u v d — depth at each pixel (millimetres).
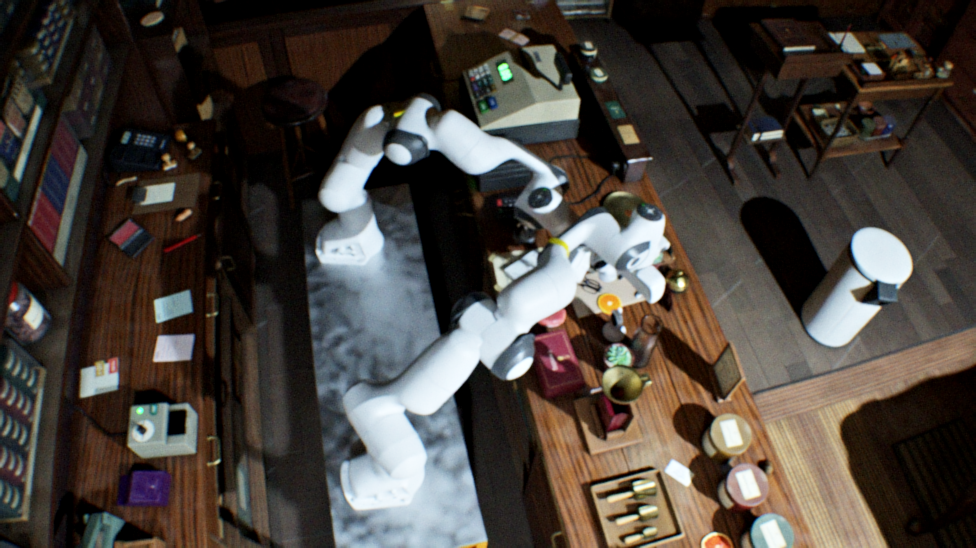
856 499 2598
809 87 4329
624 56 4371
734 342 3065
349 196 1811
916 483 2637
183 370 1862
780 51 2992
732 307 3187
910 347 3081
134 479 1606
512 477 2626
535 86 2387
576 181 2381
